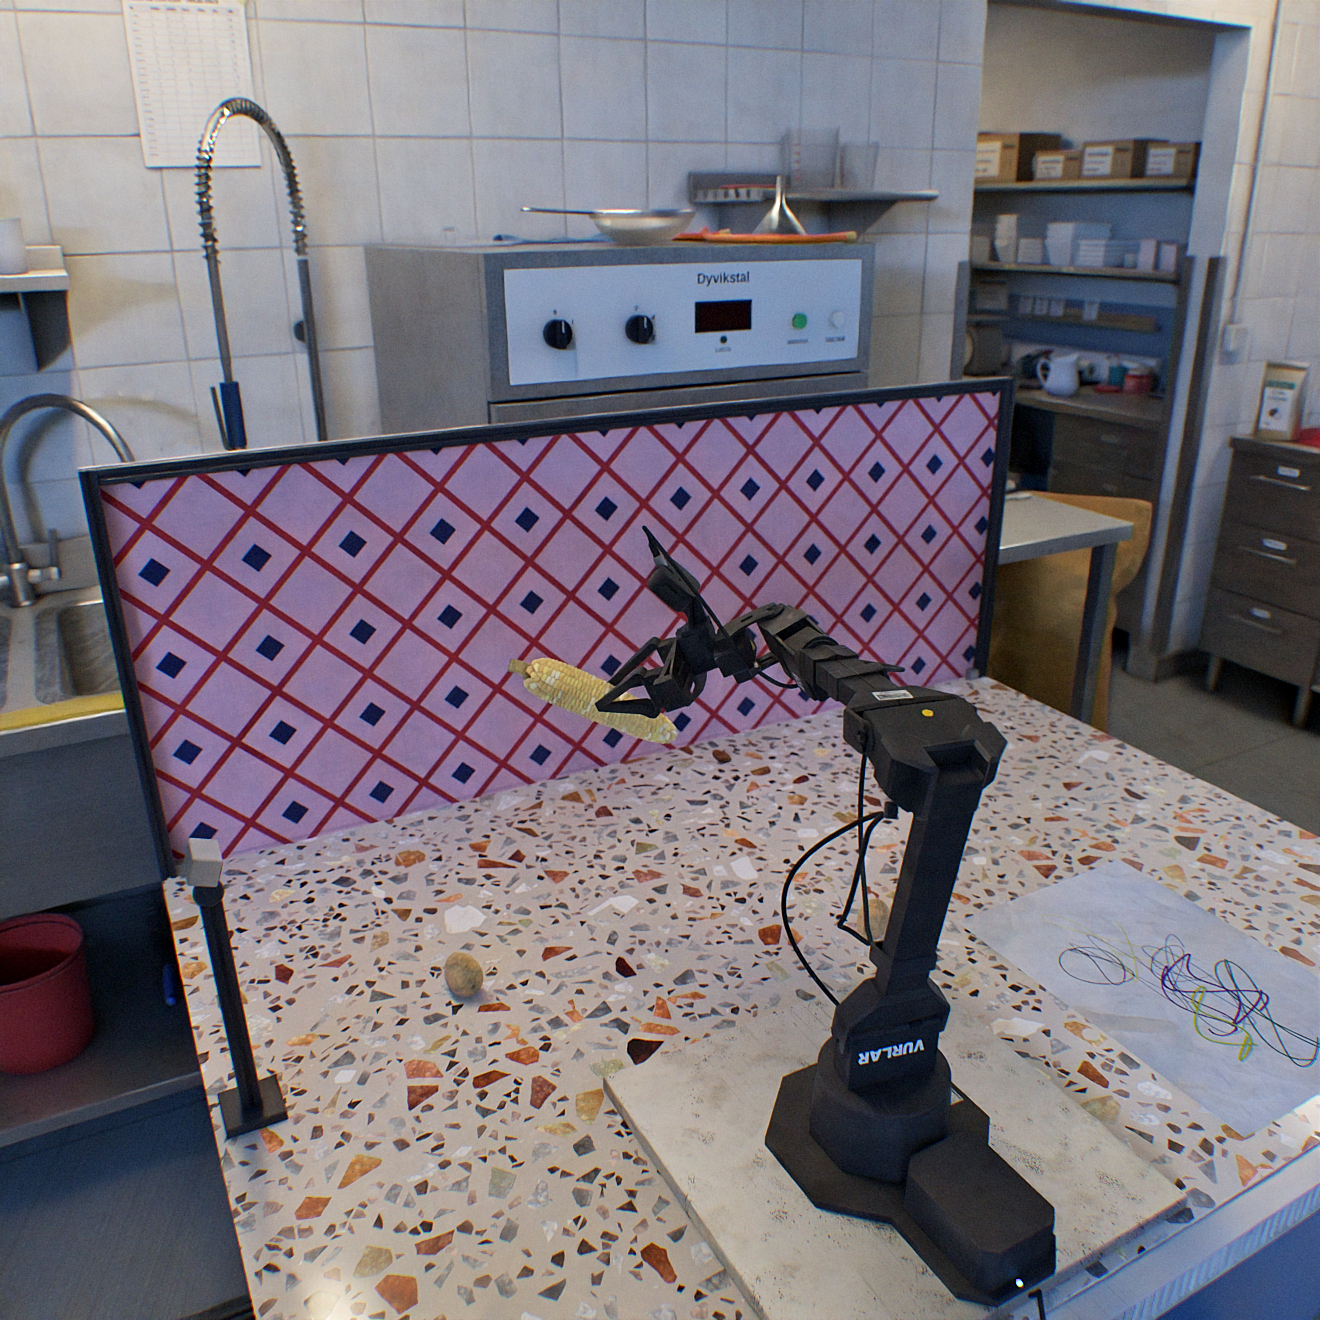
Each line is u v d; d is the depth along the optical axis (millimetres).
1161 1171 1028
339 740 1583
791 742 1890
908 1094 995
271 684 1510
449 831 1627
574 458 1612
